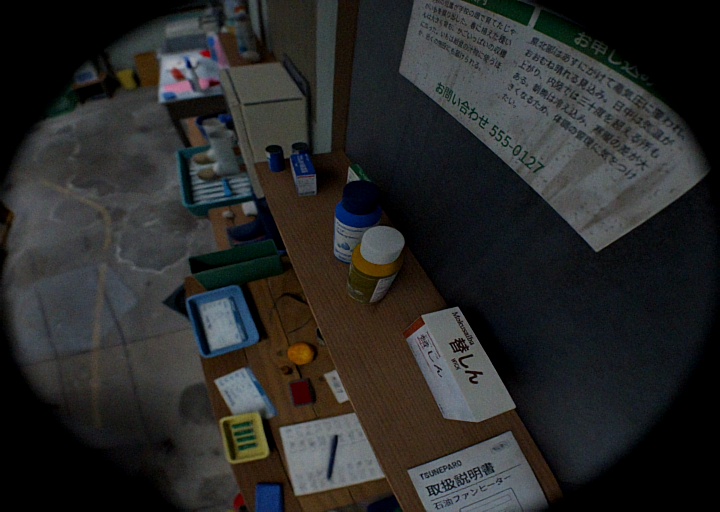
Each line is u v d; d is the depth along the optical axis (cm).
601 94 18.0
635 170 18.2
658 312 19.9
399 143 46.6
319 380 87.6
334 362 42.7
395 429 38.2
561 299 28.4
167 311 171.2
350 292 46.0
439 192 41.5
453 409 35.4
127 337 160.0
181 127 184.5
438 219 44.1
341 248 48.0
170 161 244.5
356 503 89.2
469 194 35.9
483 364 34.1
